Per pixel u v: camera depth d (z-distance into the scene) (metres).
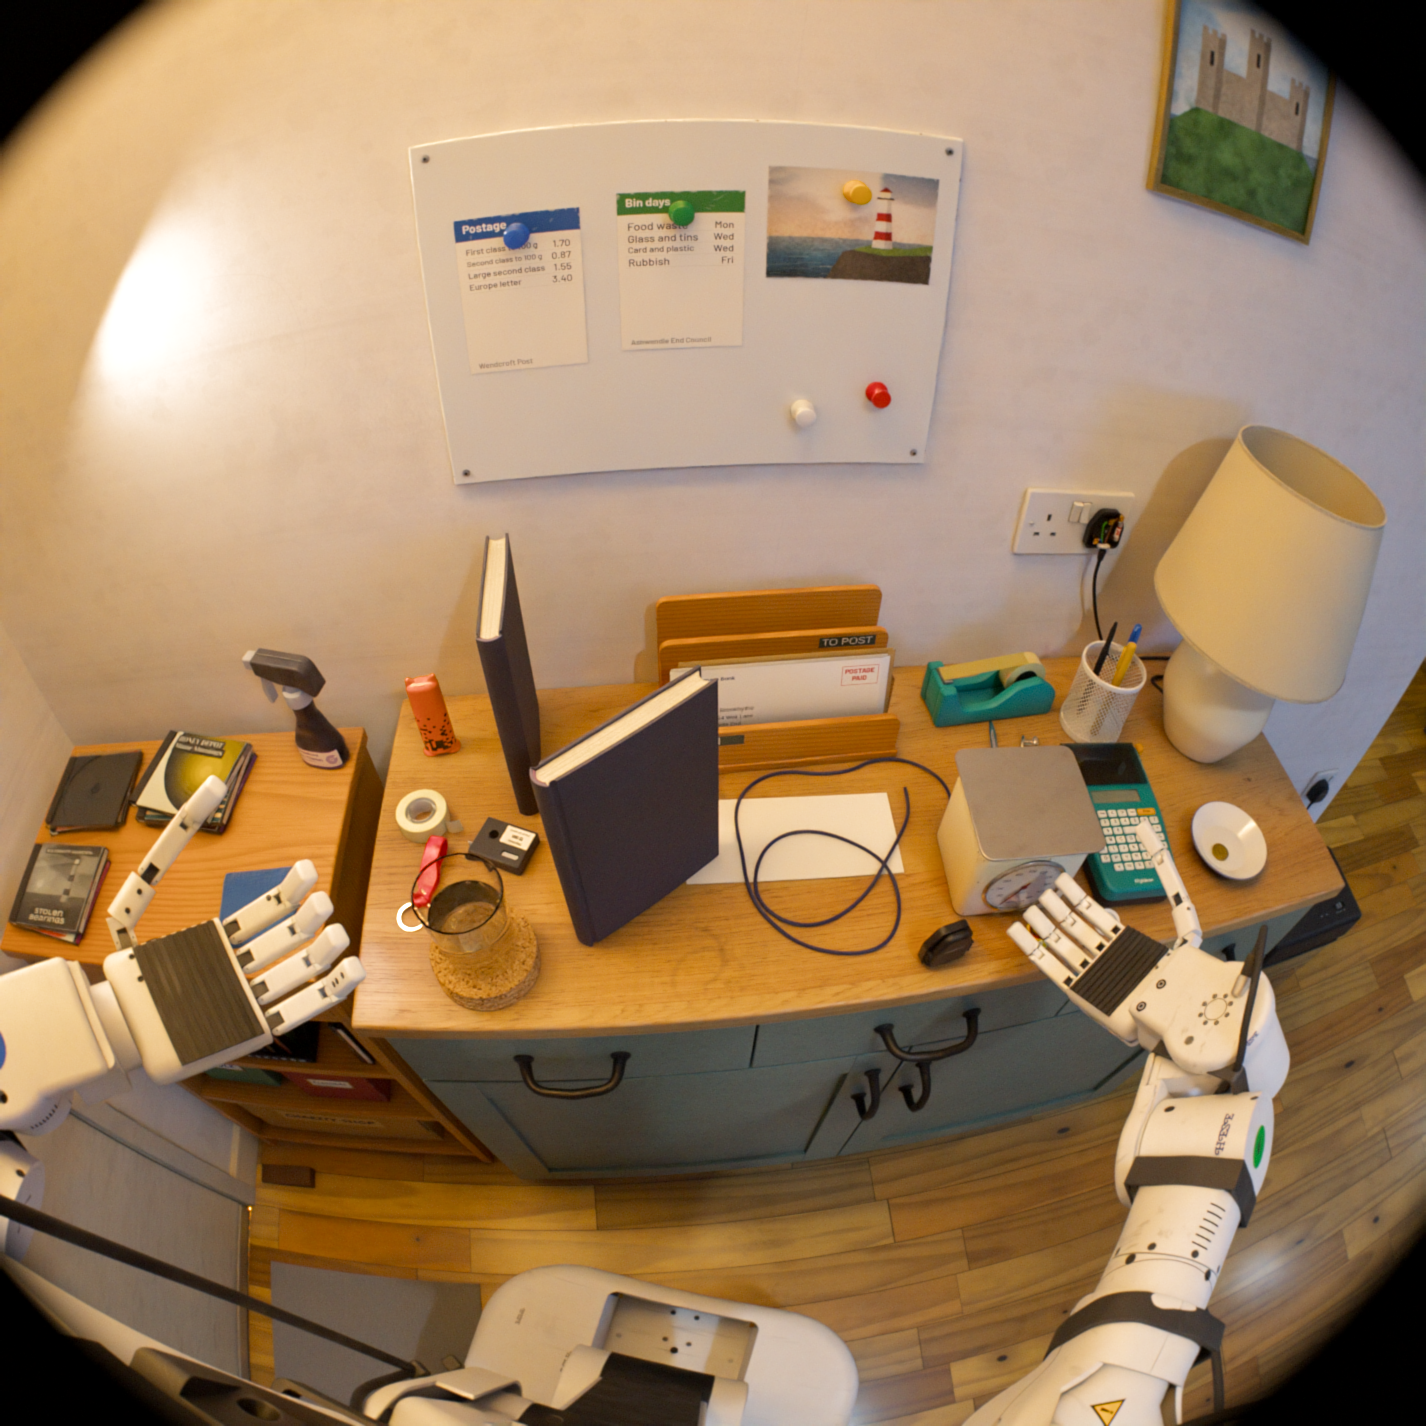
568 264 0.602
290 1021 0.392
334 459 0.712
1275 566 0.620
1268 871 0.748
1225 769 0.857
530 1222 1.227
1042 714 0.923
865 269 0.625
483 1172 1.292
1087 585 0.917
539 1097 0.838
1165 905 0.731
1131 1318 0.277
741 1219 1.242
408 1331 1.037
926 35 0.467
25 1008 0.266
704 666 0.803
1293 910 0.731
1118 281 0.635
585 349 0.661
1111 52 0.457
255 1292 1.038
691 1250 1.199
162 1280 0.801
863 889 0.762
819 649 0.861
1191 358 0.694
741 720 0.836
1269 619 0.642
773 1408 0.728
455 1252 1.170
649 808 0.650
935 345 0.682
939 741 0.894
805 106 0.520
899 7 0.448
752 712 0.831
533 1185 1.280
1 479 0.628
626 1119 0.947
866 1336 1.063
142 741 0.948
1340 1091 1.254
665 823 0.681
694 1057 0.768
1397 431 0.744
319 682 0.806
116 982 0.339
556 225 0.575
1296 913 0.771
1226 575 0.671
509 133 0.510
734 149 0.540
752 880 0.769
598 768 0.576
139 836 0.804
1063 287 0.644
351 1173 1.259
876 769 0.867
